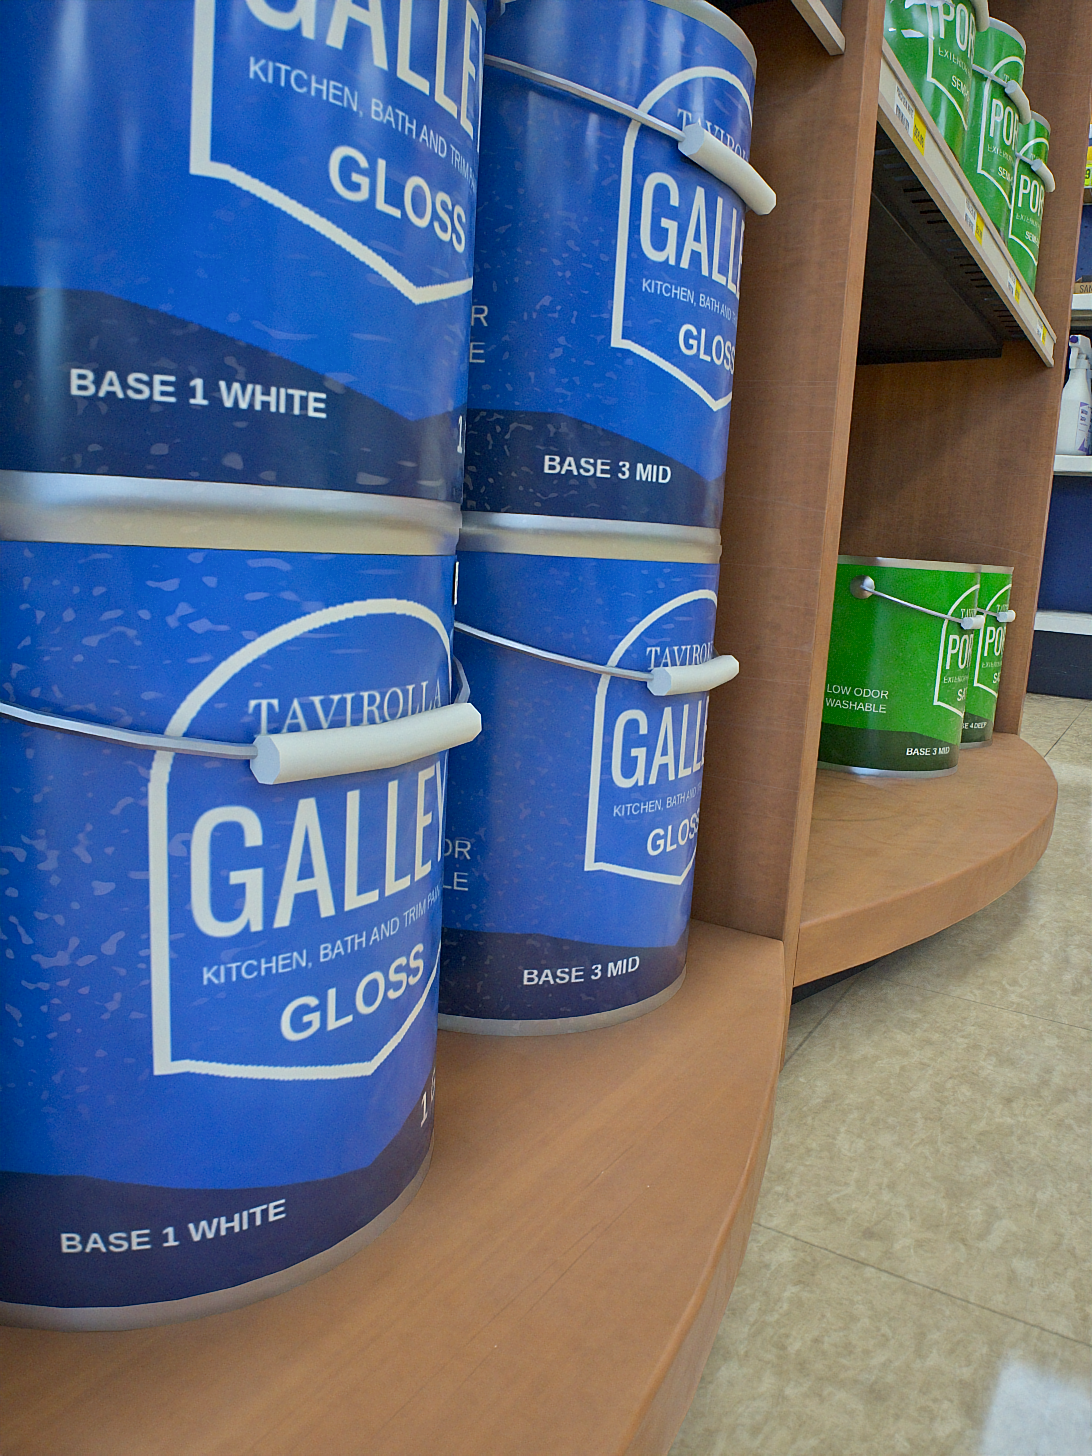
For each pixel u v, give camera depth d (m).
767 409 0.499
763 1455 0.323
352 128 0.221
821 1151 0.500
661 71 0.357
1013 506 1.188
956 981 0.714
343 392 0.230
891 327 1.107
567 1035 0.411
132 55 0.196
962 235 0.710
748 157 0.409
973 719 1.096
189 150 0.203
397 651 0.258
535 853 0.396
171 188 0.203
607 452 0.375
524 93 0.348
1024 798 0.878
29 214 0.198
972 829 0.765
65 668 0.215
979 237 0.752
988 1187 0.475
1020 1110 0.546
